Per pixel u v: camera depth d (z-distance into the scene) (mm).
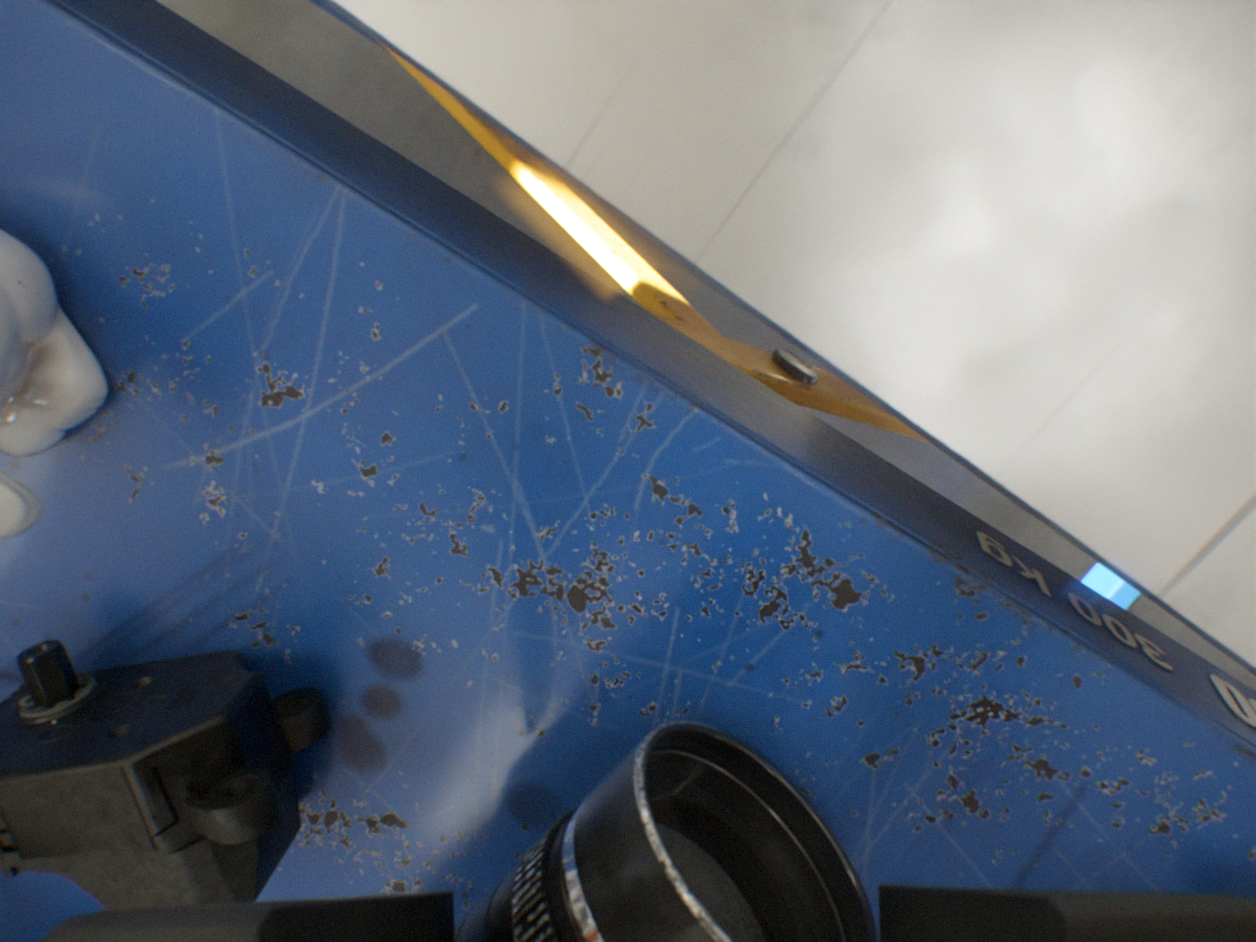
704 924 185
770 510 219
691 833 234
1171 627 1024
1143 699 222
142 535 237
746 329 982
